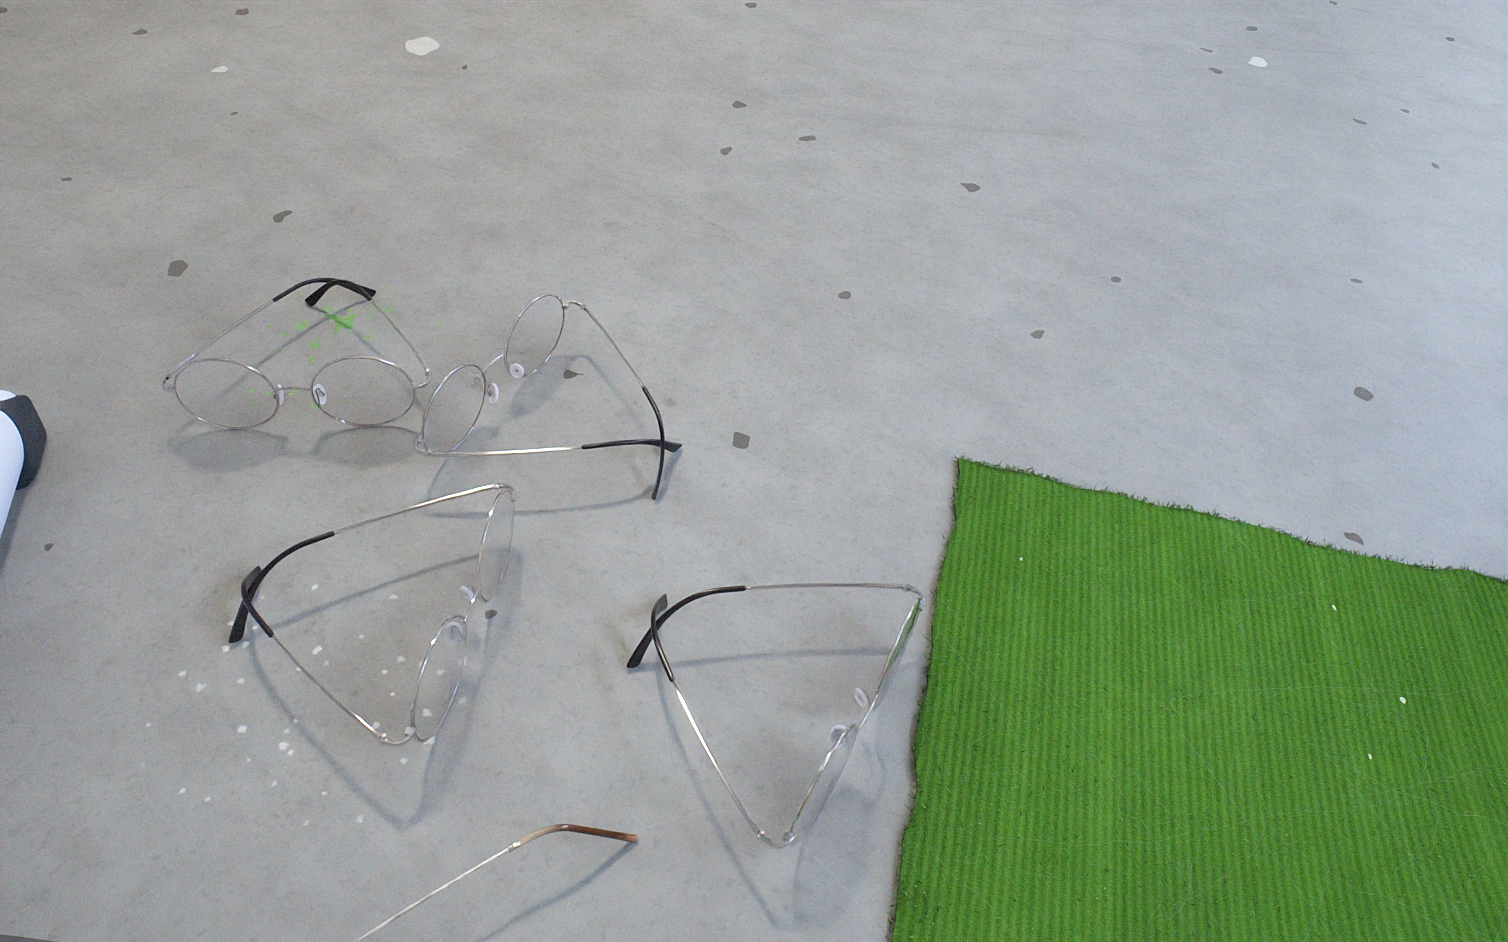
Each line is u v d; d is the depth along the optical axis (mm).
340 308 706
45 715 477
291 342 677
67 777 457
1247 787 497
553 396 660
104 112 864
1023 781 490
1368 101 1082
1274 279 825
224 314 692
